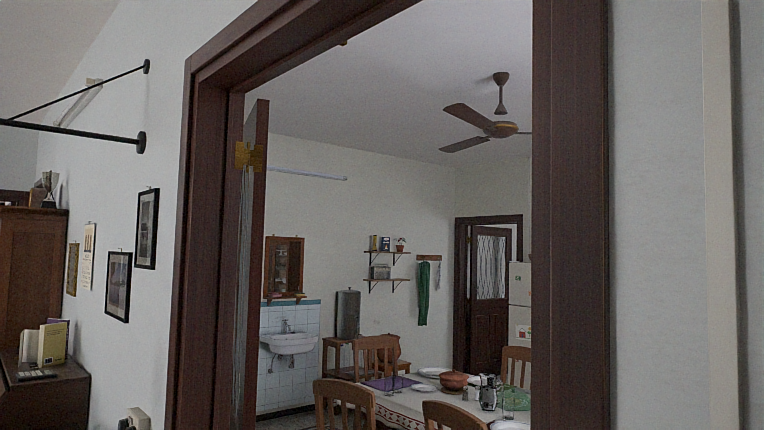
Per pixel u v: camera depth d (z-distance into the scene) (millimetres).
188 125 1517
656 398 473
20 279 3024
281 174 5150
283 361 5073
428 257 6429
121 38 2364
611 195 519
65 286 3119
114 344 2075
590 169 524
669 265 472
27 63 3316
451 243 6738
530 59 3026
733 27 445
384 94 3765
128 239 2015
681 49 477
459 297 6636
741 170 433
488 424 2713
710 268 437
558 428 532
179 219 1512
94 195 2608
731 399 419
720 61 441
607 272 509
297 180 5267
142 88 2005
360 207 5783
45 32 2824
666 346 470
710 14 450
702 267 451
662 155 484
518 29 2631
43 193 3671
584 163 529
